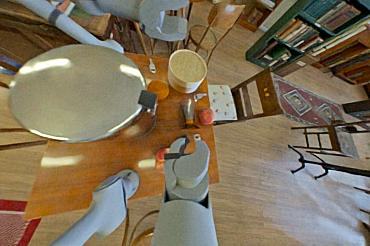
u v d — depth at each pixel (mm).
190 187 105
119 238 804
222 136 1318
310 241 1219
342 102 2476
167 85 495
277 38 1479
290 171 1445
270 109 609
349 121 2298
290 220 1229
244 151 1340
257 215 1142
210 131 484
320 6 1113
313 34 1346
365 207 1633
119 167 350
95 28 449
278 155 1472
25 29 463
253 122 1529
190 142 442
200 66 457
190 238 66
